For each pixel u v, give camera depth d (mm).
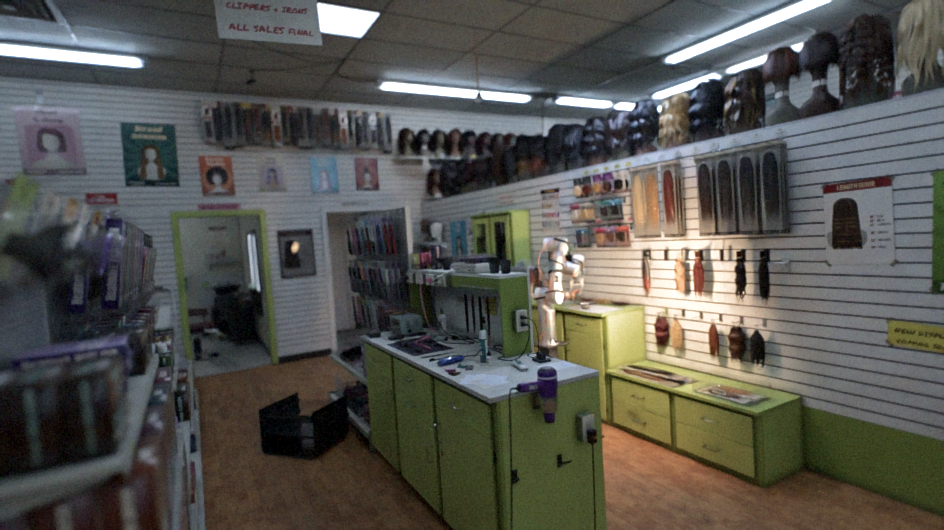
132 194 6028
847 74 2813
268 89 6407
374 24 4724
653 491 2979
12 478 949
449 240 7125
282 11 2910
